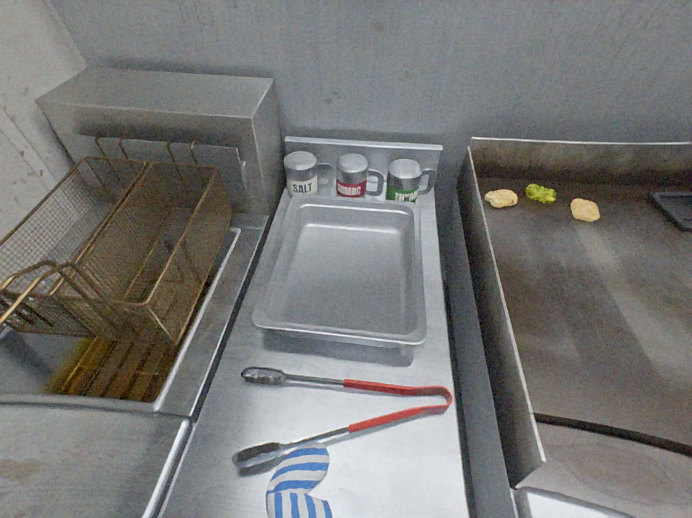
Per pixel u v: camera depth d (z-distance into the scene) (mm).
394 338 545
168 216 809
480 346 603
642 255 682
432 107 820
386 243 770
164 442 515
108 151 738
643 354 552
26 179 767
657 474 476
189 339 622
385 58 763
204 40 786
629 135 815
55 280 715
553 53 722
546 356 547
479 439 578
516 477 445
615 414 495
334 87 816
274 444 475
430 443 509
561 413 493
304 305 663
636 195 799
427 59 754
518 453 442
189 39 789
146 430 526
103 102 713
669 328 582
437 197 985
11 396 567
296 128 897
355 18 721
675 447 490
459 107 813
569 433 498
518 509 439
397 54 755
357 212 780
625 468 476
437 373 576
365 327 631
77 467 500
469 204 741
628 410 499
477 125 836
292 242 738
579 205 757
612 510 430
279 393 557
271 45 774
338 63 781
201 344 614
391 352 600
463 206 787
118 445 514
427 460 495
